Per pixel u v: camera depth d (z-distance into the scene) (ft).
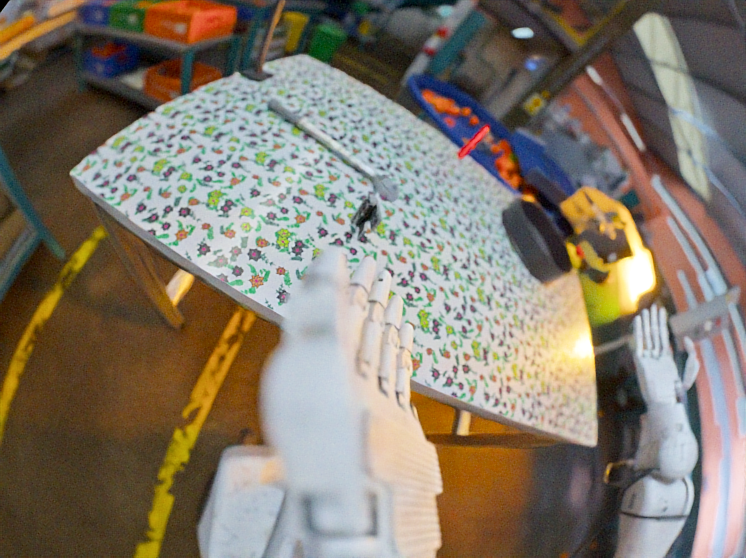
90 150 2.480
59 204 1.981
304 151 1.297
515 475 4.041
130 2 1.420
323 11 9.724
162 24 1.810
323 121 1.508
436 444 3.622
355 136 1.591
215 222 0.895
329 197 1.237
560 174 4.328
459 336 1.266
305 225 1.099
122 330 2.204
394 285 1.198
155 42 1.951
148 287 1.572
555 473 4.605
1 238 0.771
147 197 0.771
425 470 0.338
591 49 5.516
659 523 0.346
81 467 1.210
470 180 2.155
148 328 2.408
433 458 0.395
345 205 1.265
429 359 1.118
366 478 0.220
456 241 1.599
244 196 1.006
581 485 4.939
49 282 1.692
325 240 1.118
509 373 1.345
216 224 0.895
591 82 21.782
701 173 12.223
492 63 14.267
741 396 5.844
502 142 4.632
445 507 3.168
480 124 4.993
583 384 1.808
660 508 0.395
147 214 0.752
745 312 7.692
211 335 2.812
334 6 9.588
